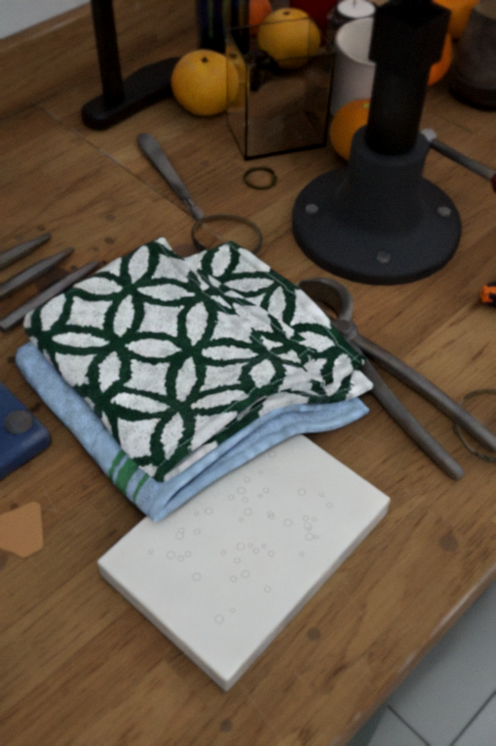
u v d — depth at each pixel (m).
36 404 0.605
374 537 0.540
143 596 0.492
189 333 0.607
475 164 0.678
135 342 0.601
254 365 0.577
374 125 0.637
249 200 0.753
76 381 0.575
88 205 0.746
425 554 0.533
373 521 0.531
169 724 0.466
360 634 0.500
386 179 0.654
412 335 0.652
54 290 0.665
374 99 0.623
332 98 0.817
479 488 0.565
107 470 0.554
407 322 0.660
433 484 0.566
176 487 0.519
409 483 0.566
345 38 0.808
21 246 0.696
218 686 0.479
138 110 0.832
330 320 0.661
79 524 0.544
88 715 0.469
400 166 0.645
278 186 0.766
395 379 0.624
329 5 0.875
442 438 0.590
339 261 0.684
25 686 0.478
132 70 0.885
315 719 0.468
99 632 0.499
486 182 0.772
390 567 0.527
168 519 0.525
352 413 0.596
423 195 0.728
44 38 0.804
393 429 0.595
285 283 0.640
